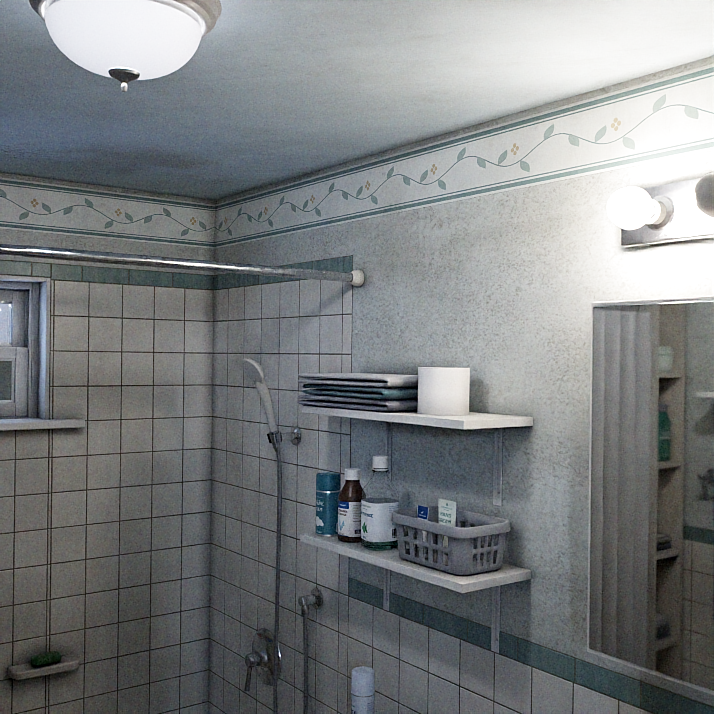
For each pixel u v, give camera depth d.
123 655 2.789
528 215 1.838
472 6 1.307
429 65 1.573
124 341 2.782
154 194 2.843
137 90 1.744
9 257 2.571
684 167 1.546
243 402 2.797
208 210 2.959
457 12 1.331
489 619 1.917
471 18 1.354
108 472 2.754
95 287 2.724
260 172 2.508
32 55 1.547
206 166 2.438
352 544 2.047
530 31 1.404
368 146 2.183
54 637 2.655
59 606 2.664
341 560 2.359
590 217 1.709
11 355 2.657
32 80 1.689
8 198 2.567
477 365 1.955
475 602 1.952
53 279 2.647
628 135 1.640
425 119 1.930
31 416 2.685
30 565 2.611
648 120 1.606
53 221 2.647
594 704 1.687
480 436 1.945
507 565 1.858
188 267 2.000
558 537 1.765
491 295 1.922
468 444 1.975
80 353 2.697
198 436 2.941
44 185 2.630
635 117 1.628
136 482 2.810
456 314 2.011
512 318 1.872
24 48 1.512
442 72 1.611
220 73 1.633
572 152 1.746
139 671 2.820
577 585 1.725
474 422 1.718
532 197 1.830
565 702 1.743
